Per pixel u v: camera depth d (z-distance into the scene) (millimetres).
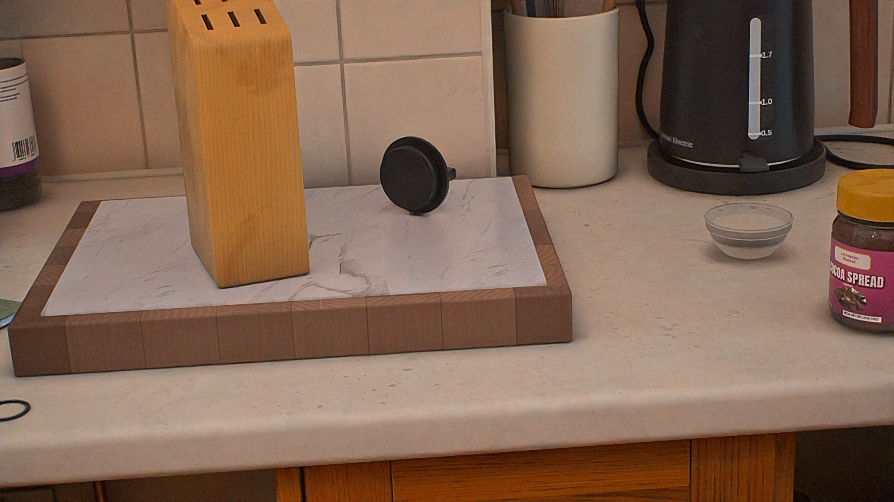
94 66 1528
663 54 1465
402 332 1088
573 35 1401
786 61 1390
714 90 1398
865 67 1376
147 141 1559
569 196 1435
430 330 1089
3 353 1129
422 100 1353
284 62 1078
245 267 1117
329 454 1010
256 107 1081
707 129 1412
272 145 1094
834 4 1557
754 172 1414
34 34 1513
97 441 996
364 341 1089
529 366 1063
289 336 1084
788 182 1413
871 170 1111
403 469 1040
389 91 1348
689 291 1186
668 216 1365
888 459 1685
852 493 1697
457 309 1085
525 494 1053
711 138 1413
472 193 1316
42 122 1544
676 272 1228
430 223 1243
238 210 1101
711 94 1401
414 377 1054
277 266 1125
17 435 996
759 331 1104
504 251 1169
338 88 1344
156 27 1518
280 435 1002
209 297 1103
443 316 1086
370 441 1008
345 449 1009
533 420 1011
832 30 1566
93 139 1554
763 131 1401
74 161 1561
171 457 1003
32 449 994
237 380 1063
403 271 1137
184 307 1090
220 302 1092
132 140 1557
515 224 1230
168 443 999
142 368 1087
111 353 1081
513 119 1462
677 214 1369
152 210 1312
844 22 1564
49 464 998
